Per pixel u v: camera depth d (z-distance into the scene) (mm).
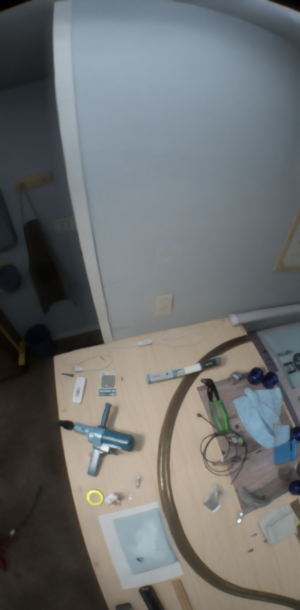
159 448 765
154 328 1009
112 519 632
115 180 435
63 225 1311
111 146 352
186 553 566
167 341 1006
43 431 1800
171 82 217
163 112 292
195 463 740
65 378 907
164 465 732
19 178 913
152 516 626
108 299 786
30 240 1294
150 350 981
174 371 895
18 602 922
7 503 1437
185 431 801
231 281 870
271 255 782
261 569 510
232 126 331
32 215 1169
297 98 207
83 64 141
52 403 1938
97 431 735
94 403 854
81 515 637
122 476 716
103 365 941
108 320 873
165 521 635
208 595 474
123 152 373
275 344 1174
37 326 2035
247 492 651
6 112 495
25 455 1678
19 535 1301
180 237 638
